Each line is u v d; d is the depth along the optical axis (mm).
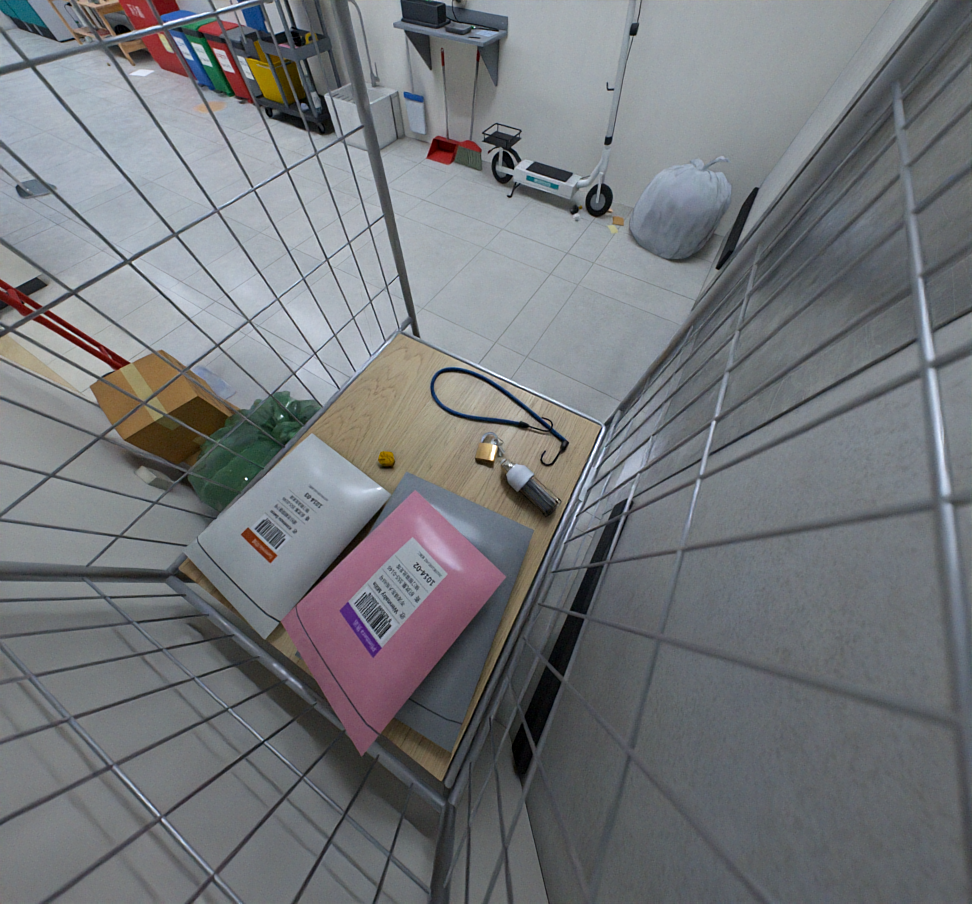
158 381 1145
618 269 2237
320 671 383
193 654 503
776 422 598
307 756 461
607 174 2524
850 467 405
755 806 308
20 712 300
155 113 3303
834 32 1585
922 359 113
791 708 324
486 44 2096
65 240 2302
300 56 2642
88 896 229
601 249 2341
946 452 94
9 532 495
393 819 455
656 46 1910
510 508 569
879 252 726
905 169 176
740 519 548
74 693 344
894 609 289
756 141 1989
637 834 412
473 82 2524
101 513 717
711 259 2304
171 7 3337
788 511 461
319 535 493
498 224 2469
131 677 402
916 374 113
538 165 2504
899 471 347
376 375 702
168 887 257
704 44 1815
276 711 503
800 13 1594
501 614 465
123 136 3057
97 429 1285
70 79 3693
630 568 859
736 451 674
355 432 635
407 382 694
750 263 375
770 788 305
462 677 413
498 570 429
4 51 4092
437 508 514
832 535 380
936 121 788
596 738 602
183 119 3247
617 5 1870
